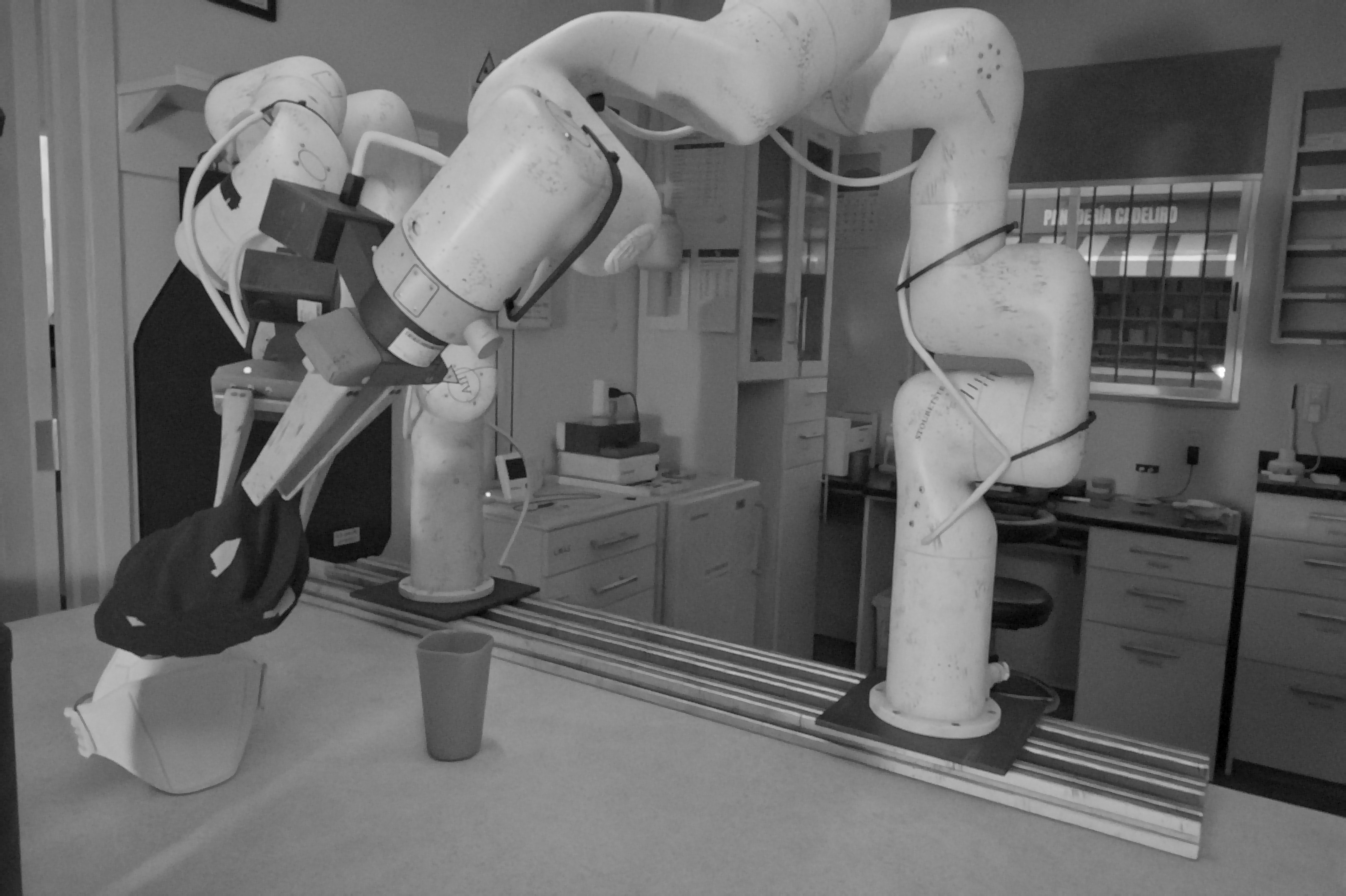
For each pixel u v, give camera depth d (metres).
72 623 1.194
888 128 0.814
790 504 3.396
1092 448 3.624
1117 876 0.723
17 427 1.782
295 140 0.781
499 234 0.522
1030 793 0.817
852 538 4.154
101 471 1.740
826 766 0.887
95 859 0.690
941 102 0.755
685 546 2.558
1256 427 3.332
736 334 2.981
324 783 0.815
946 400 0.855
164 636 0.621
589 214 0.548
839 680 1.030
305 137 0.794
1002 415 0.826
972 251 0.817
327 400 0.569
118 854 0.698
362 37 2.154
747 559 2.886
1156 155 3.389
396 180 1.136
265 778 0.820
